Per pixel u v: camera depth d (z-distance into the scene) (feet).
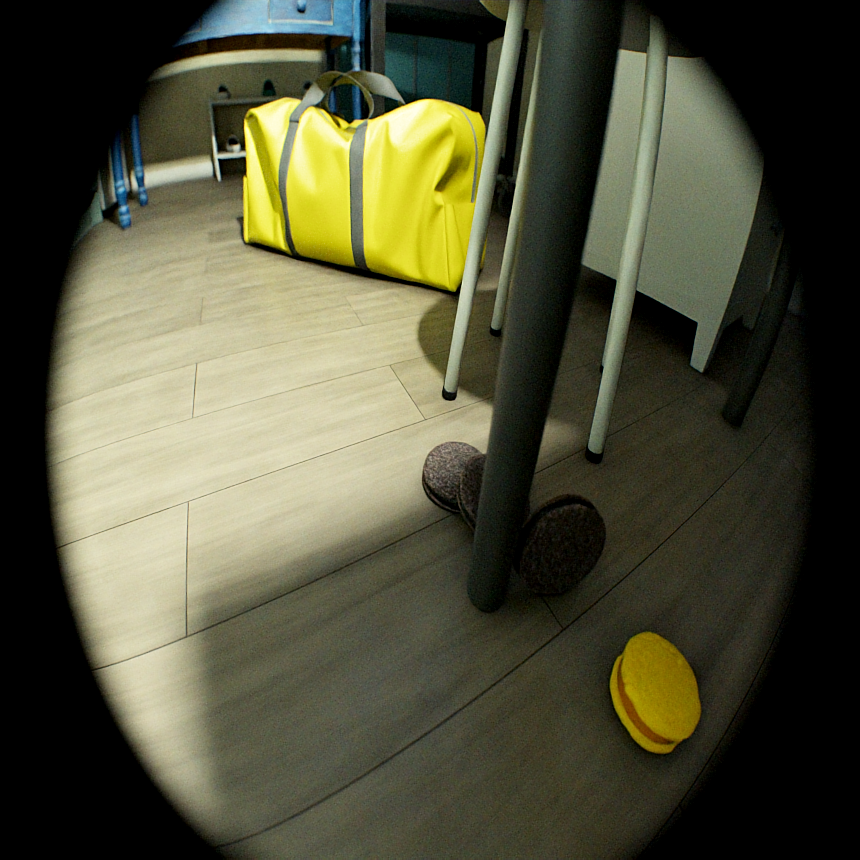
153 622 0.968
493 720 0.890
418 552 1.233
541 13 1.320
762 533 1.360
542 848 0.698
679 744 0.837
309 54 7.723
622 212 2.573
